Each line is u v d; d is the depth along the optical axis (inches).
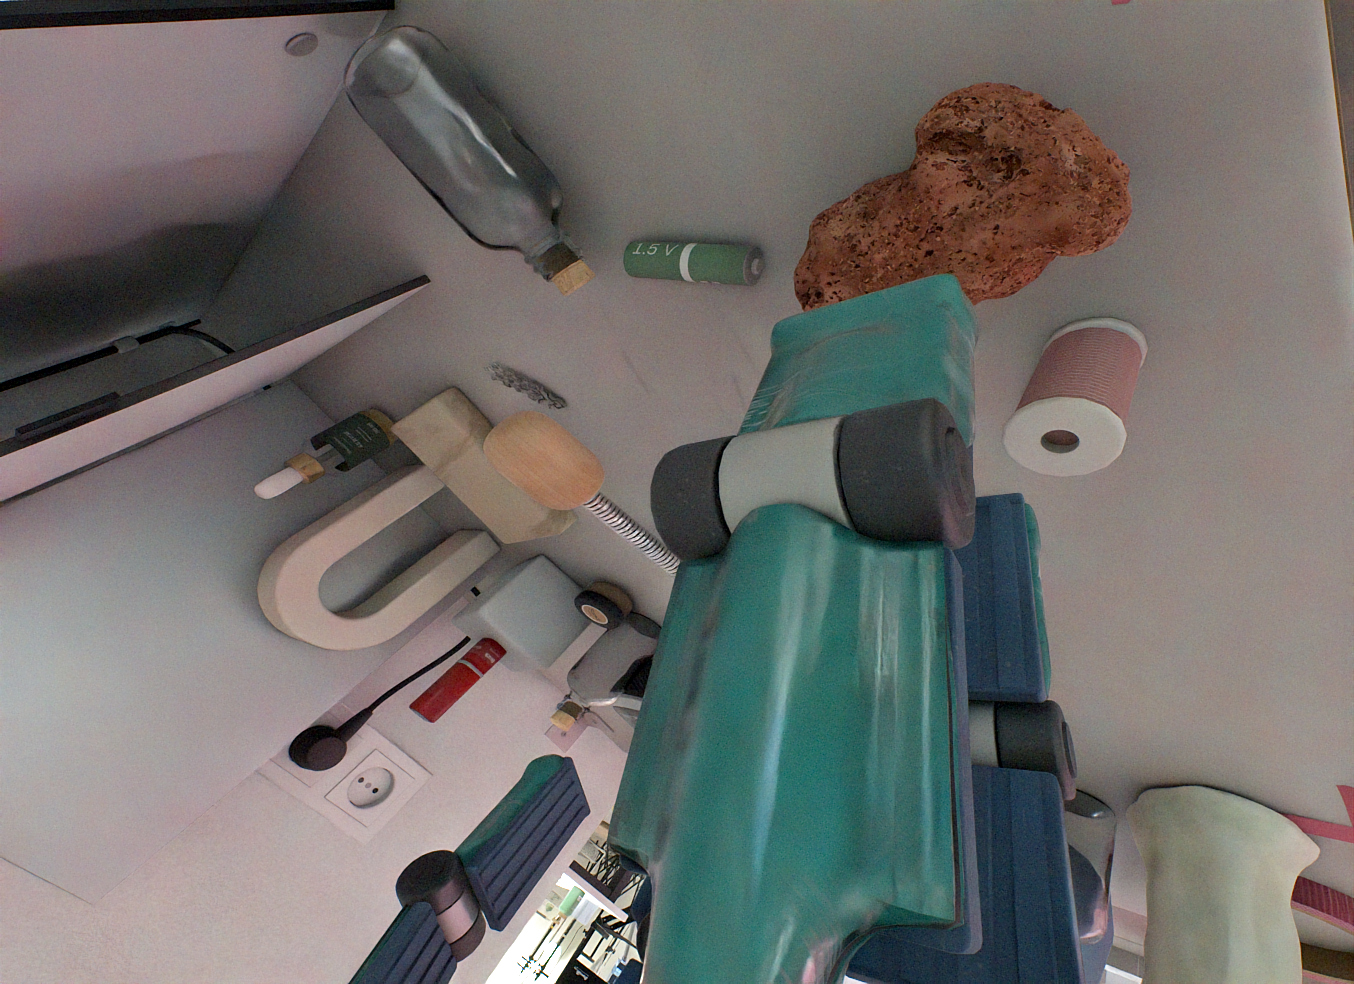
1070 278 6.80
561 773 7.28
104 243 11.19
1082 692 11.20
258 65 8.43
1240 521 7.71
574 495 8.67
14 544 14.75
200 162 10.09
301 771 21.08
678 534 2.32
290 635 16.40
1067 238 5.35
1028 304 7.19
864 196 6.32
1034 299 7.12
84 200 9.54
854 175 7.16
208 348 20.66
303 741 20.71
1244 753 10.31
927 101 6.35
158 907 18.78
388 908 22.80
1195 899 10.26
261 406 18.44
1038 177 5.25
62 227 10.00
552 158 9.01
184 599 16.51
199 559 16.86
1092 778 12.81
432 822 24.17
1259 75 5.20
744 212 8.12
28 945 17.09
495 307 11.93
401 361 15.05
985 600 3.91
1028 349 7.53
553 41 7.84
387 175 10.92
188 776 15.97
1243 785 10.83
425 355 14.33
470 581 21.61
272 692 17.39
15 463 9.28
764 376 3.22
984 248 5.79
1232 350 6.54
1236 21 5.07
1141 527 8.41
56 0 6.11
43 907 17.32
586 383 12.14
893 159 6.85
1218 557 8.17
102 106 7.74
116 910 18.21
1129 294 6.63
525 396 13.47
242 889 20.10
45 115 7.43
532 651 17.36
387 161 10.69
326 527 16.23
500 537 17.45
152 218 11.15
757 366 9.78
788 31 6.53
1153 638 9.59
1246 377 6.64
